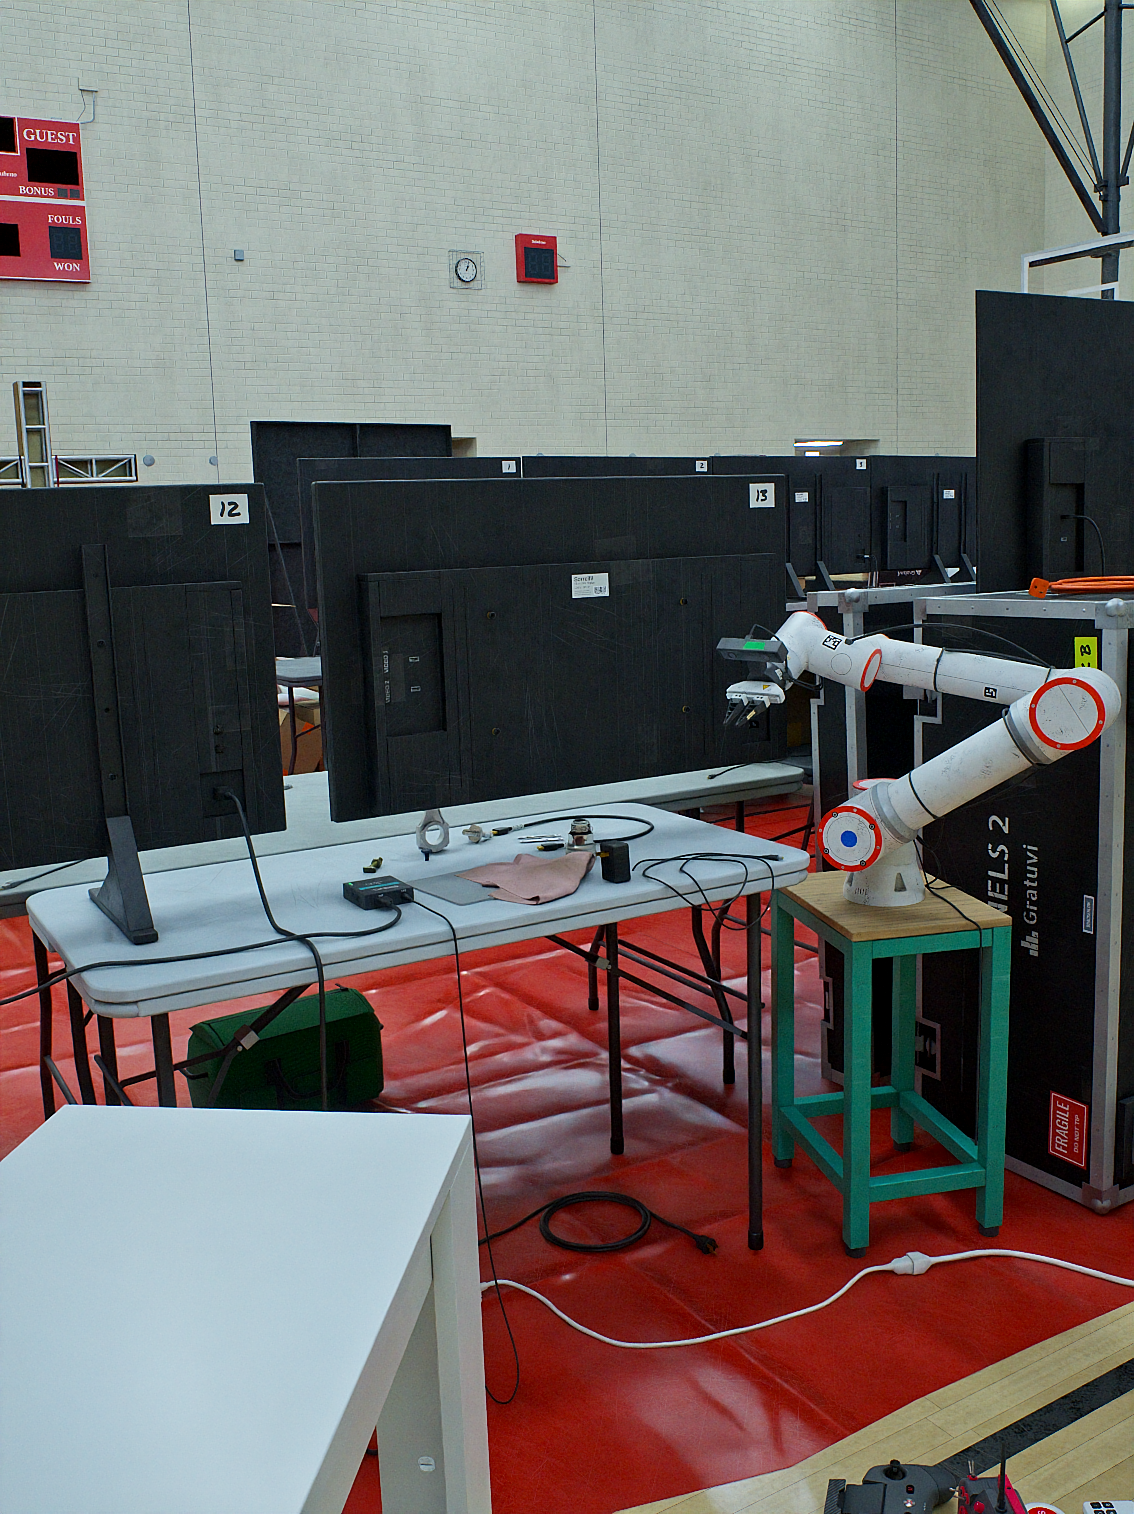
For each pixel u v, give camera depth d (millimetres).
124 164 16824
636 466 5903
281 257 17995
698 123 21064
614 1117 2870
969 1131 2825
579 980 3993
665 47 20590
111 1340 883
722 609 2580
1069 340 3089
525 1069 3353
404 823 2727
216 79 17260
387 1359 983
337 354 18564
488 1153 2908
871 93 22747
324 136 18078
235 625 2117
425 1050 3496
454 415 19574
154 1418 802
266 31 17502
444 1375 1147
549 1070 3342
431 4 18600
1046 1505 1779
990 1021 2419
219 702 2120
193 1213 1049
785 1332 2223
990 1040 2424
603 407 20830
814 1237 2518
